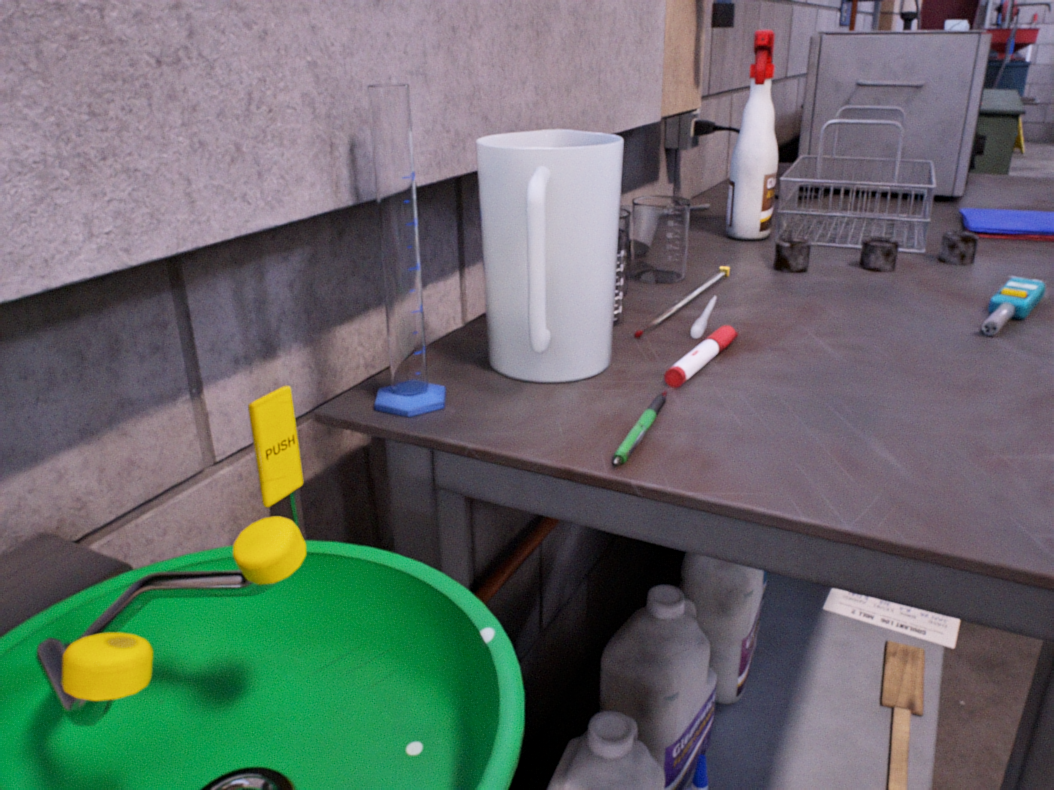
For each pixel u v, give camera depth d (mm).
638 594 1871
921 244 1188
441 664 504
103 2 447
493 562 1215
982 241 1218
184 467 671
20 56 413
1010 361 775
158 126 491
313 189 618
